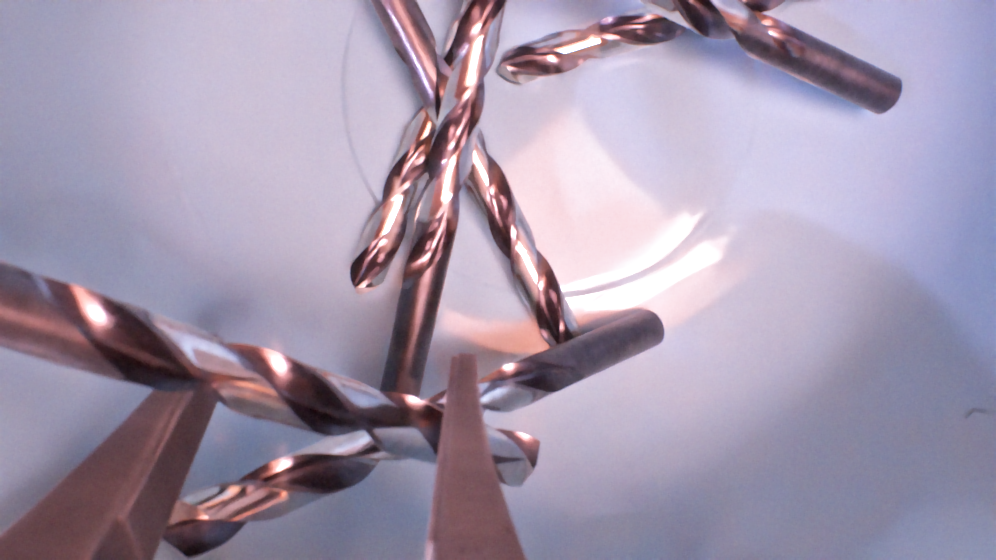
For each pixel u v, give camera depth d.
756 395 0.221
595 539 0.191
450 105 0.200
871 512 0.166
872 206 0.225
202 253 0.217
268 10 0.232
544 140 0.234
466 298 0.236
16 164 0.169
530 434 0.226
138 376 0.115
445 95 0.201
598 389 0.232
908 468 0.171
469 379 0.138
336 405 0.137
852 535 0.163
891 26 0.224
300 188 0.235
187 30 0.221
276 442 0.194
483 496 0.115
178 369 0.122
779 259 0.233
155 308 0.196
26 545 0.101
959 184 0.209
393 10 0.206
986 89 0.206
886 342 0.208
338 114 0.235
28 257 0.164
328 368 0.224
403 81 0.234
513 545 0.108
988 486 0.152
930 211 0.214
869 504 0.169
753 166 0.235
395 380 0.212
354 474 0.165
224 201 0.226
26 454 0.136
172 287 0.205
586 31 0.221
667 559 0.178
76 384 0.157
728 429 0.217
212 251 0.220
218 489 0.145
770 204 0.235
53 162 0.181
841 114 0.232
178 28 0.219
